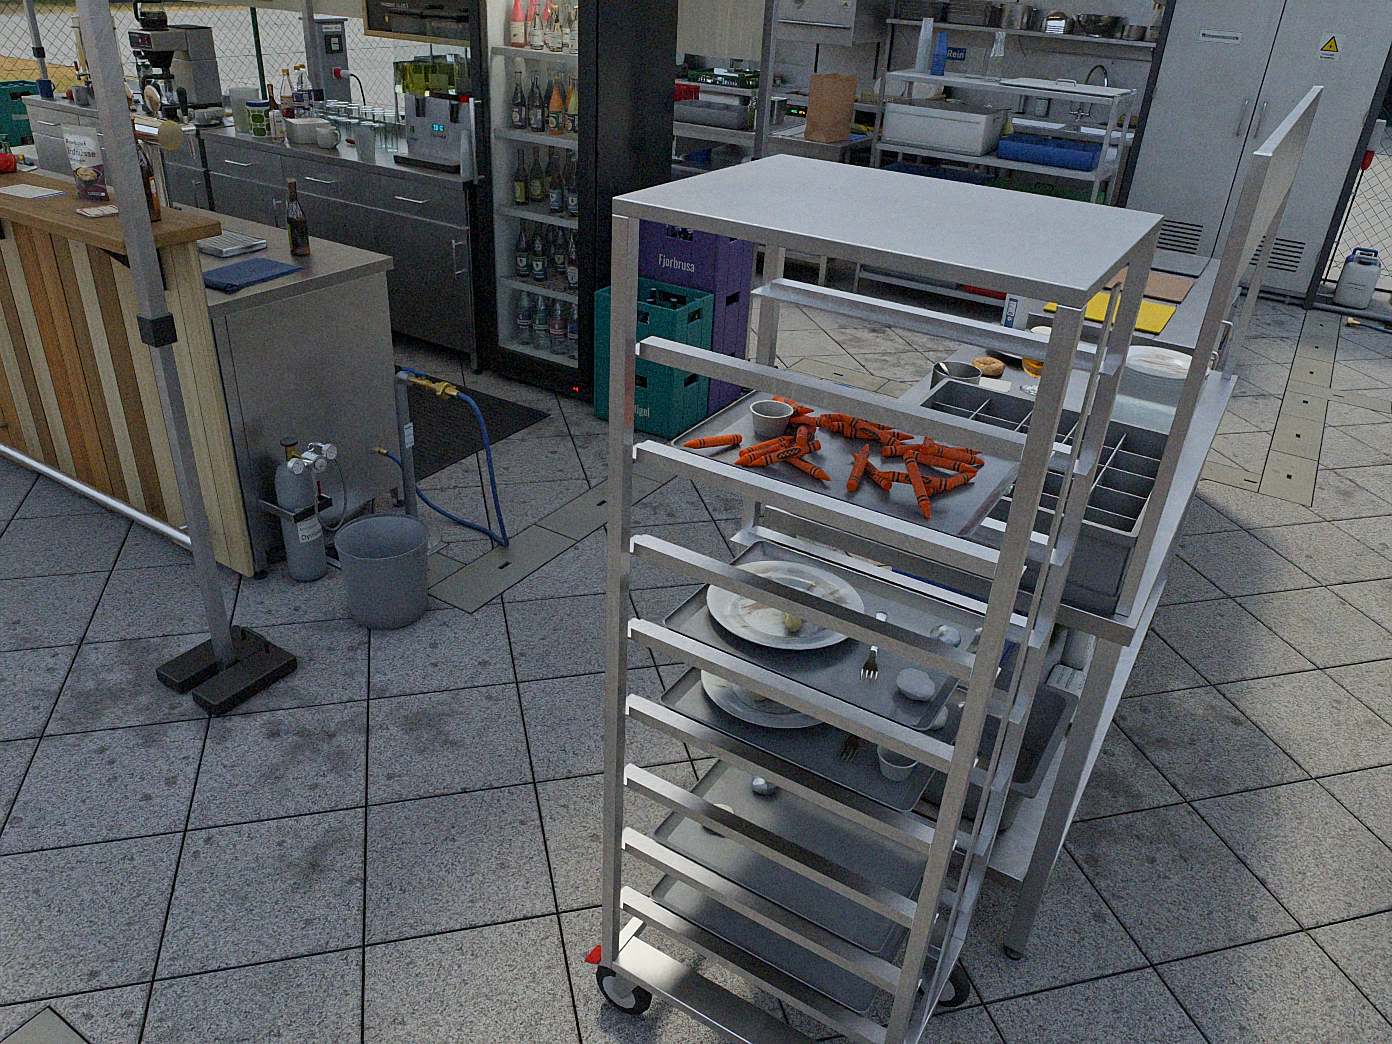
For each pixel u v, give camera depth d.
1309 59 6.072
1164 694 2.945
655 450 1.378
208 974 1.996
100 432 3.303
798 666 1.495
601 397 4.385
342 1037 1.898
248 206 5.196
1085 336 3.059
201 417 2.941
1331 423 4.866
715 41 4.430
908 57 8.065
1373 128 6.031
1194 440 2.388
